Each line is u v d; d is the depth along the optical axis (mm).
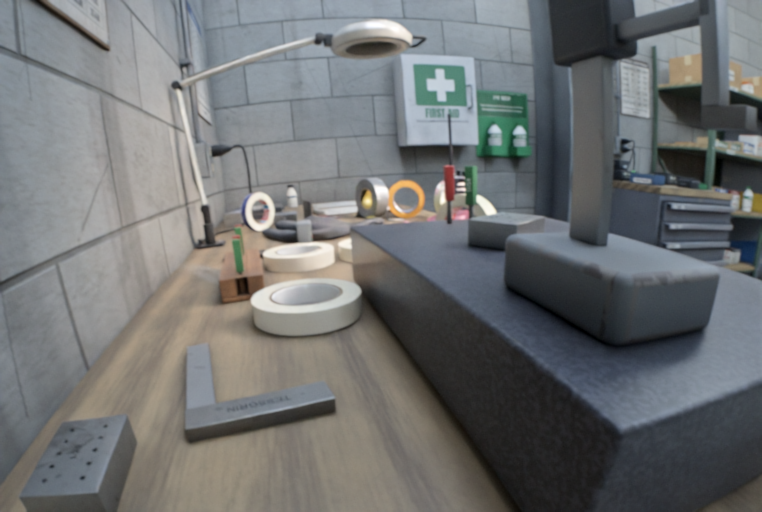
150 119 694
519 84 1727
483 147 1855
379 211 1169
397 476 213
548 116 1786
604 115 157
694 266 142
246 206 1118
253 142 1797
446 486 200
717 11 78
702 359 127
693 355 131
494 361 185
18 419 267
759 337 133
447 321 240
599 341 156
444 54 1662
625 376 127
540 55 1647
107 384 351
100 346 435
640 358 137
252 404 277
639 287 134
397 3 1549
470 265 291
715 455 116
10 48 253
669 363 129
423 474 212
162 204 757
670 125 1806
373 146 1841
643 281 134
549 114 1781
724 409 105
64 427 242
